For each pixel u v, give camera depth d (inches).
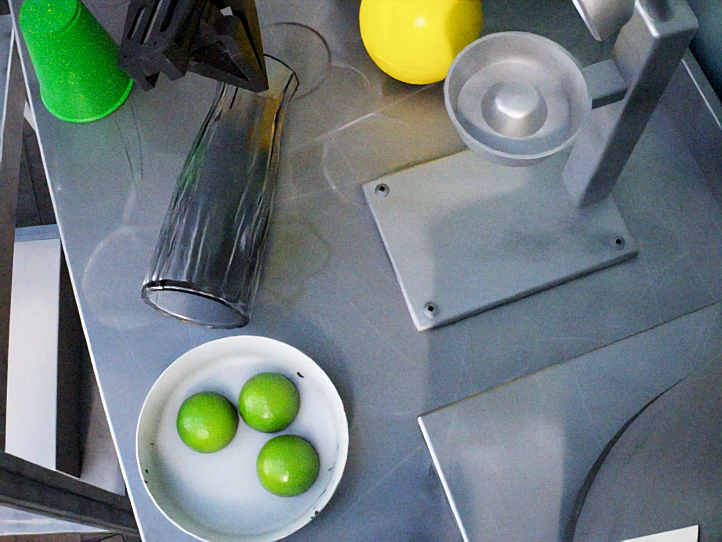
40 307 47.27
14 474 31.36
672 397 14.40
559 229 26.86
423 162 28.17
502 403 18.39
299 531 24.43
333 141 28.50
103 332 26.54
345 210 27.68
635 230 27.21
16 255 48.35
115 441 25.43
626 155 24.18
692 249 26.95
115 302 26.85
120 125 28.94
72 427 47.65
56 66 26.58
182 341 26.39
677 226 27.22
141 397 25.84
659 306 26.36
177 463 24.99
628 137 23.01
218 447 24.85
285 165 28.26
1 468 29.86
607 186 26.01
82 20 25.96
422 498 24.66
